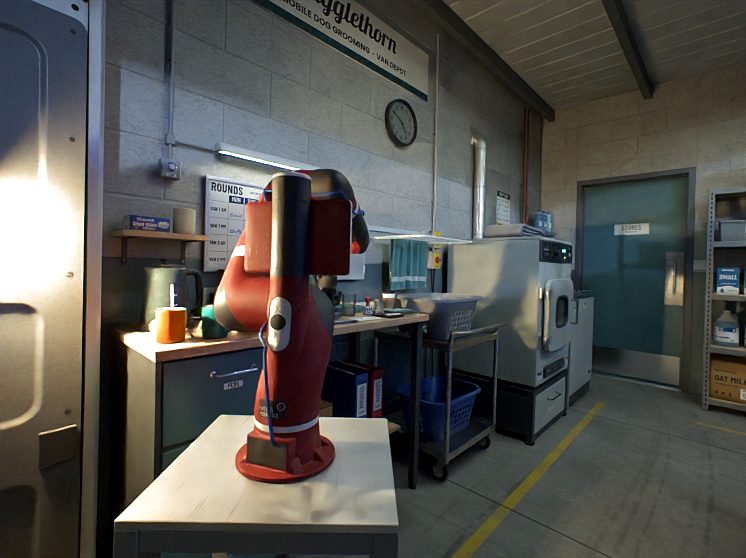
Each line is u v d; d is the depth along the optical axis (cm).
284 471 71.7
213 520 59.3
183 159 147.8
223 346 108.4
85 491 108.2
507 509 169.5
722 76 327.1
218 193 157.0
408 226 254.2
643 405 305.4
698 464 213.5
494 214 348.6
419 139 261.2
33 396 99.2
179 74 145.9
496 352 224.1
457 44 295.4
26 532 98.9
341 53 206.3
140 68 136.2
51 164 100.1
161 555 99.8
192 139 150.2
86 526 108.6
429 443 201.2
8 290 94.5
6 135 94.4
